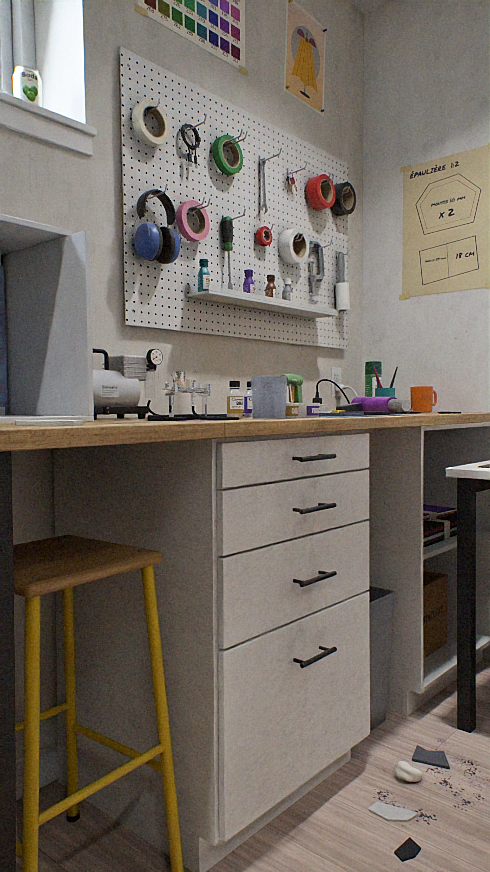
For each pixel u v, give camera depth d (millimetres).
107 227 1737
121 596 1445
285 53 2284
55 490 1602
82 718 1558
